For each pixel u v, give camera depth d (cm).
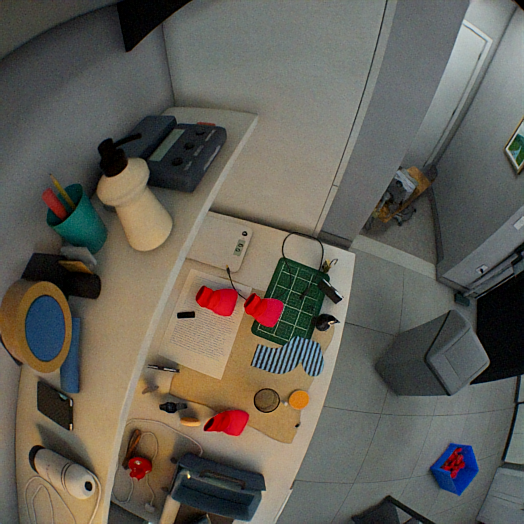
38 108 16.8
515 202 74.0
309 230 87.2
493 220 101.3
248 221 88.7
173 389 65.5
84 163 32.9
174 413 62.5
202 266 81.5
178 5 17.3
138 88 36.4
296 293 78.1
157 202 29.6
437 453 113.4
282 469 55.7
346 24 22.6
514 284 111.7
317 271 81.2
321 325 69.5
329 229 178.7
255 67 38.5
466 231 143.0
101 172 38.6
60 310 21.8
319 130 49.7
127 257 33.2
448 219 175.5
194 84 45.4
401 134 88.2
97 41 18.3
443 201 187.2
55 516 11.6
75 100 23.2
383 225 198.7
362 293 173.6
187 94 48.6
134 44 24.5
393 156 102.2
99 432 22.8
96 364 26.8
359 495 107.7
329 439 131.7
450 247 167.4
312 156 57.8
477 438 108.7
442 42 33.2
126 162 21.8
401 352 128.6
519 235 83.7
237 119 46.6
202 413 63.1
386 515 87.7
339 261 83.1
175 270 33.5
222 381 67.3
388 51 52.6
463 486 70.5
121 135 39.5
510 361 91.6
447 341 85.4
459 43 62.3
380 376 148.7
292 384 67.2
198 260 80.4
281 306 74.0
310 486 115.8
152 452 56.2
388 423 133.2
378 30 20.9
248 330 73.6
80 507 15.0
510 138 66.9
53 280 25.3
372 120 89.5
